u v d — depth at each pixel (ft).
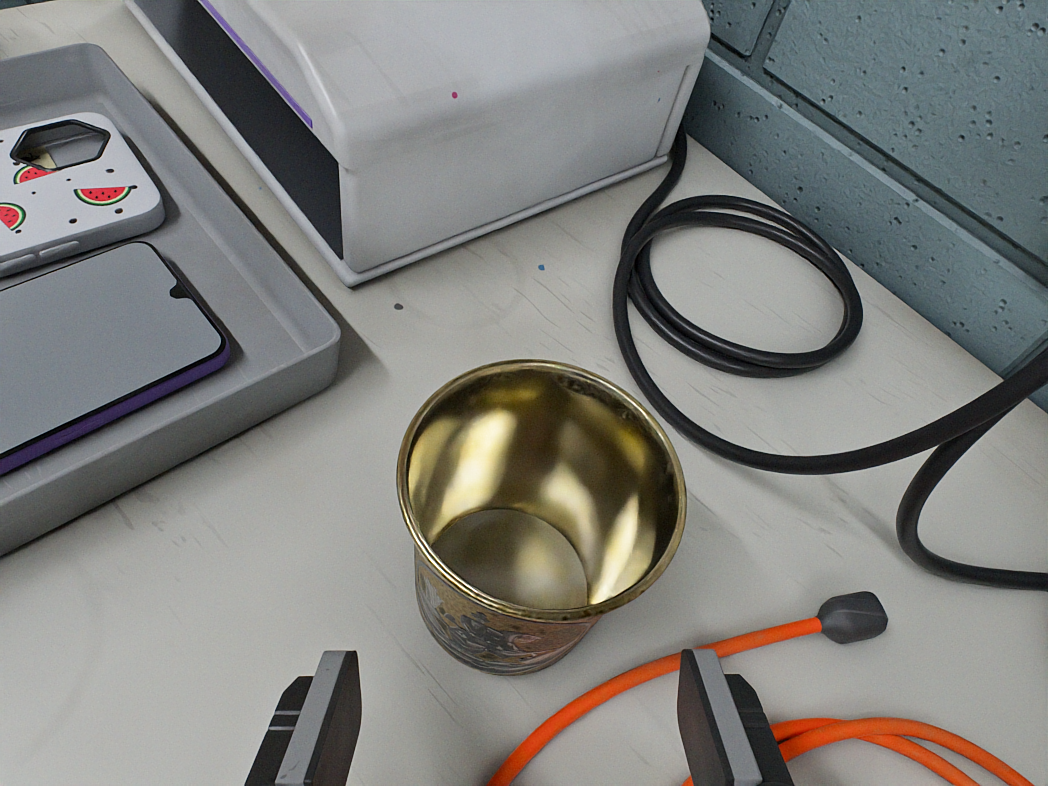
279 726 0.485
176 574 0.787
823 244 1.272
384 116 0.877
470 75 0.935
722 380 1.076
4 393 0.831
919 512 0.791
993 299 1.143
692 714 0.516
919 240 1.192
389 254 1.048
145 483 0.841
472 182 1.049
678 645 0.829
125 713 0.702
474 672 0.776
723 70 1.334
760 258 1.254
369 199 0.946
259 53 0.932
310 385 0.914
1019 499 1.033
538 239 1.193
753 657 0.835
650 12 1.092
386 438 0.927
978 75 1.027
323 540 0.835
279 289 0.982
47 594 0.754
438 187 1.011
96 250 1.019
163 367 0.883
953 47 1.035
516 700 0.766
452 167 1.000
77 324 0.900
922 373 1.152
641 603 0.852
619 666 0.804
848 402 1.090
